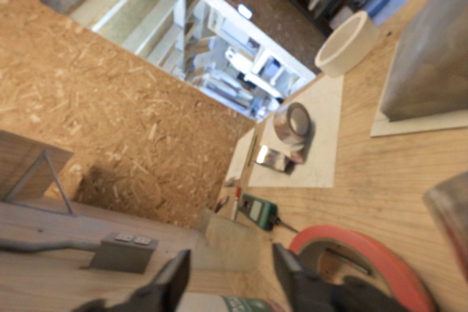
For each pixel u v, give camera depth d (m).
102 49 0.742
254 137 0.648
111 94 0.722
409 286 0.092
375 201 0.166
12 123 0.568
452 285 0.106
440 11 0.111
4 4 0.621
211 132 0.906
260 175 0.445
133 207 0.676
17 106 0.582
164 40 2.859
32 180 0.469
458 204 0.065
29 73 0.614
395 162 0.164
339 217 0.194
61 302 0.197
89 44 0.723
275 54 1.416
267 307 0.175
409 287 0.092
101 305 0.056
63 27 0.692
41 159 0.464
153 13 2.240
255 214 0.328
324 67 0.302
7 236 0.287
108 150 0.676
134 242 0.313
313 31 1.643
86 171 0.631
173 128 0.815
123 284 0.261
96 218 0.507
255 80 1.925
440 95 0.128
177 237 0.574
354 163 0.205
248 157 0.613
